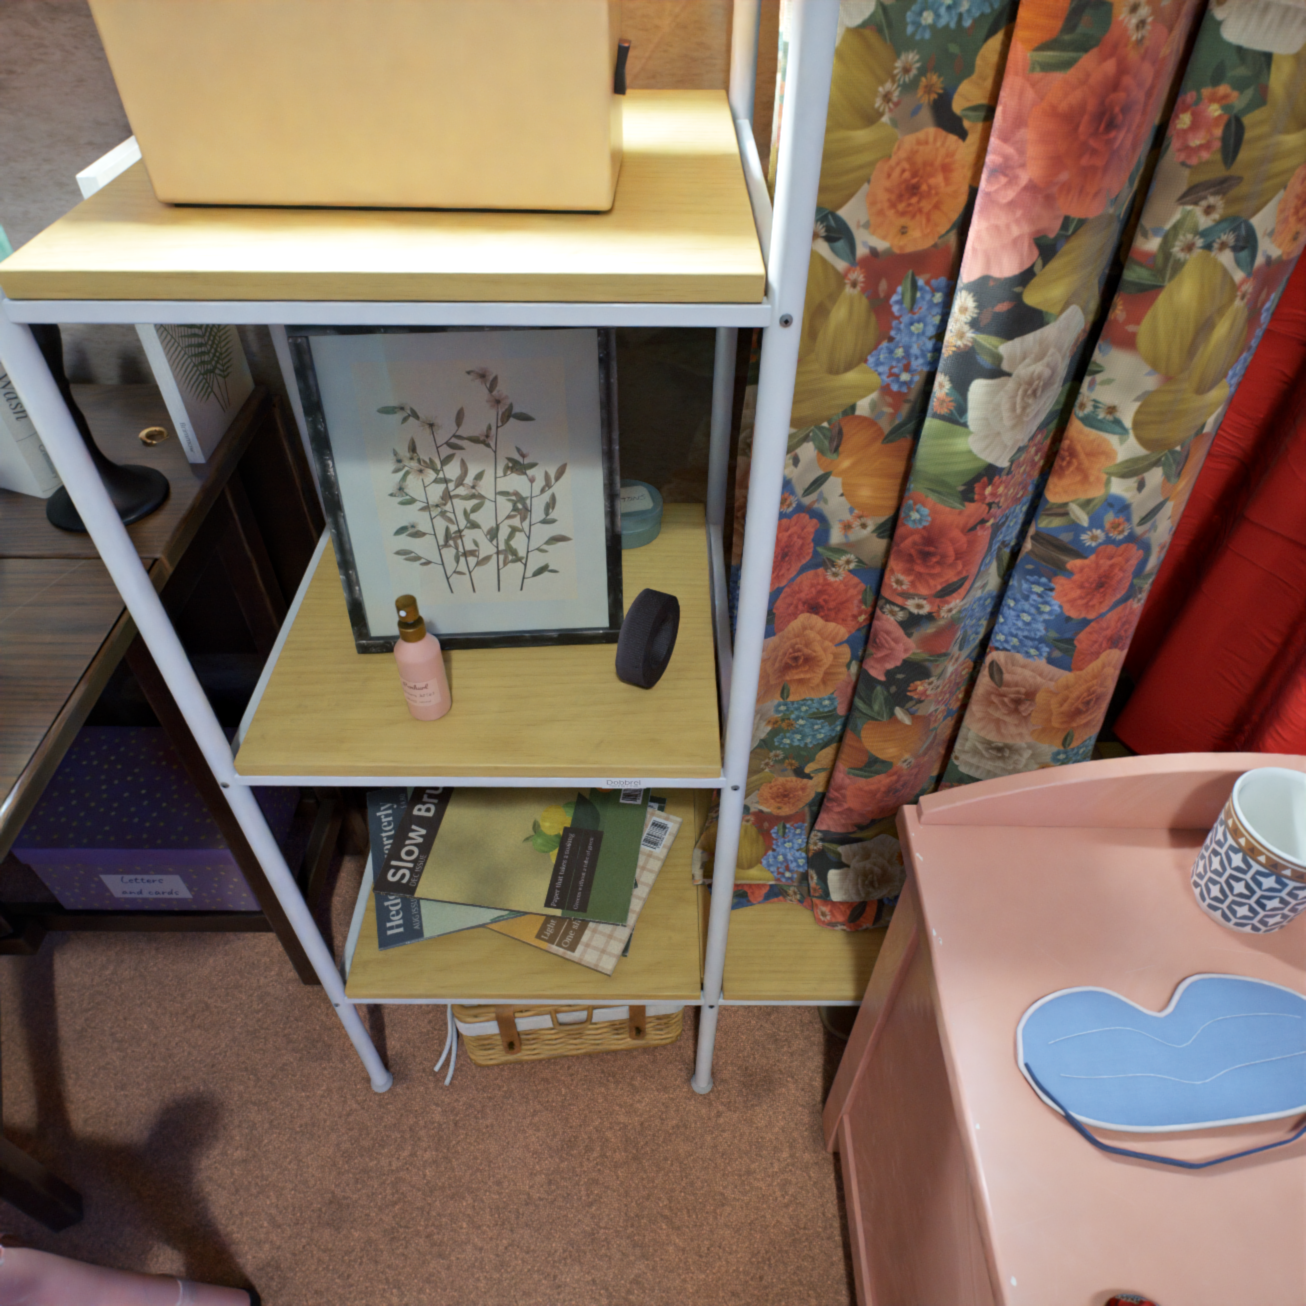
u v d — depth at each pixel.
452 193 0.501
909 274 0.626
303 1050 1.197
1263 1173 0.527
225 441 0.845
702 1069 1.117
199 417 0.807
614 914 1.020
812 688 0.911
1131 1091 0.550
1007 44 0.532
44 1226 1.050
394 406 0.692
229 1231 1.048
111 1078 1.169
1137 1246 0.500
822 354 0.650
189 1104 1.147
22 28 0.747
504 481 0.731
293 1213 1.062
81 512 0.552
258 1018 1.227
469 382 0.686
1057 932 0.636
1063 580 0.749
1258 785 0.617
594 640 0.813
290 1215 1.060
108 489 0.751
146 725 1.339
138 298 0.463
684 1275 1.020
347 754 0.726
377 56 0.457
